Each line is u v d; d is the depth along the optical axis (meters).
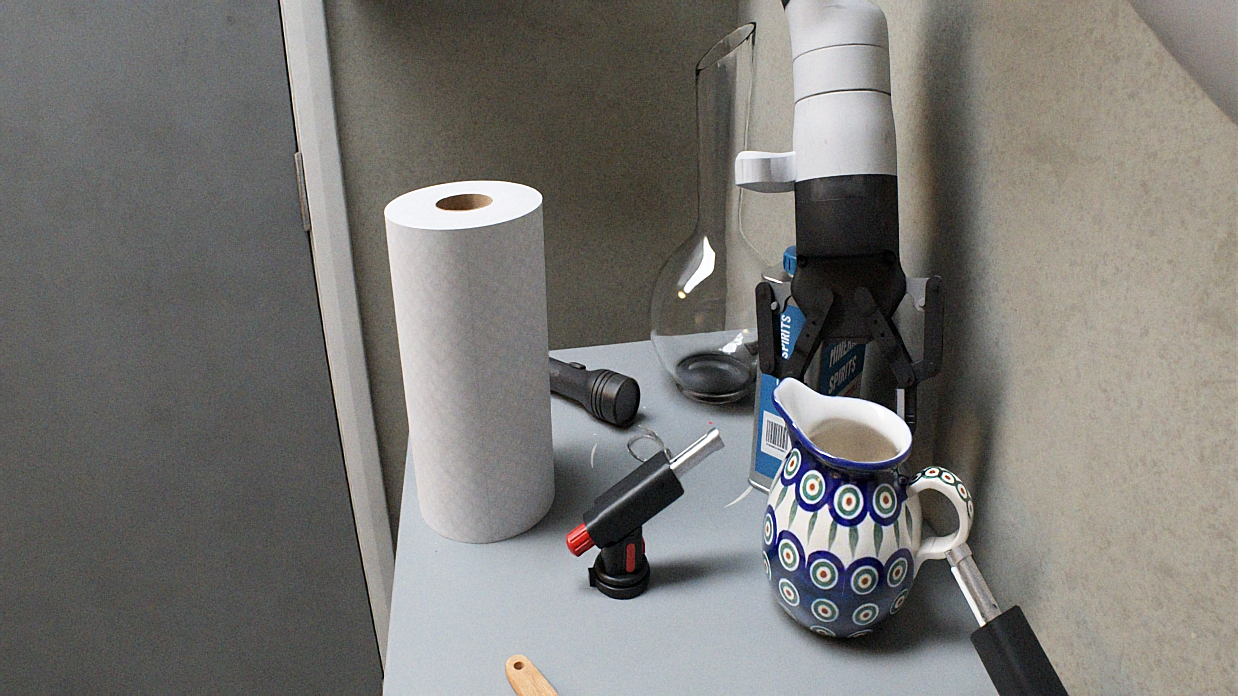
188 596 1.133
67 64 0.848
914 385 0.500
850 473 0.464
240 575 1.137
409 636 0.513
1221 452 0.344
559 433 0.744
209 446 1.053
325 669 1.231
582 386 0.759
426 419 0.571
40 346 0.956
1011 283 0.494
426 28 0.917
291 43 0.881
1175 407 0.368
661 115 1.012
